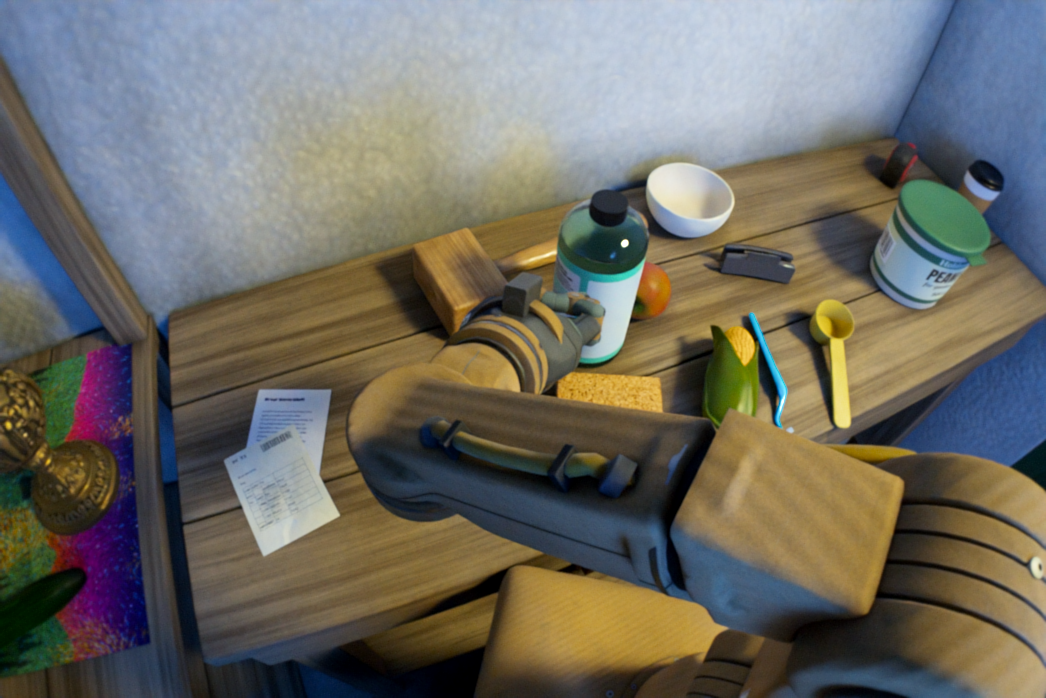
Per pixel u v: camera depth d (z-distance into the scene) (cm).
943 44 85.0
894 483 15.0
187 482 58.9
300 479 59.7
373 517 57.7
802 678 14.4
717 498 15.4
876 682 12.2
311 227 72.9
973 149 86.8
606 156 82.3
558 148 78.1
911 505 14.5
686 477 16.8
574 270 57.0
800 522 14.7
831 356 67.4
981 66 79.7
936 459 14.9
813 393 67.1
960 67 83.6
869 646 12.3
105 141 53.0
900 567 13.3
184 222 64.6
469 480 21.3
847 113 93.1
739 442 16.5
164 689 45.5
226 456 60.9
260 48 53.2
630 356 69.7
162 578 51.7
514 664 47.6
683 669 39.9
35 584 46.3
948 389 96.8
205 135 57.7
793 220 84.8
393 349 69.6
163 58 49.6
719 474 15.9
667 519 16.4
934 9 79.7
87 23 43.7
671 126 82.1
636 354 69.9
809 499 15.1
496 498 21.1
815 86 85.3
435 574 54.6
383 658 103.1
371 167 69.6
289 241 73.1
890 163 88.8
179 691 45.6
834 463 15.7
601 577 113.4
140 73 49.6
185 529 55.8
